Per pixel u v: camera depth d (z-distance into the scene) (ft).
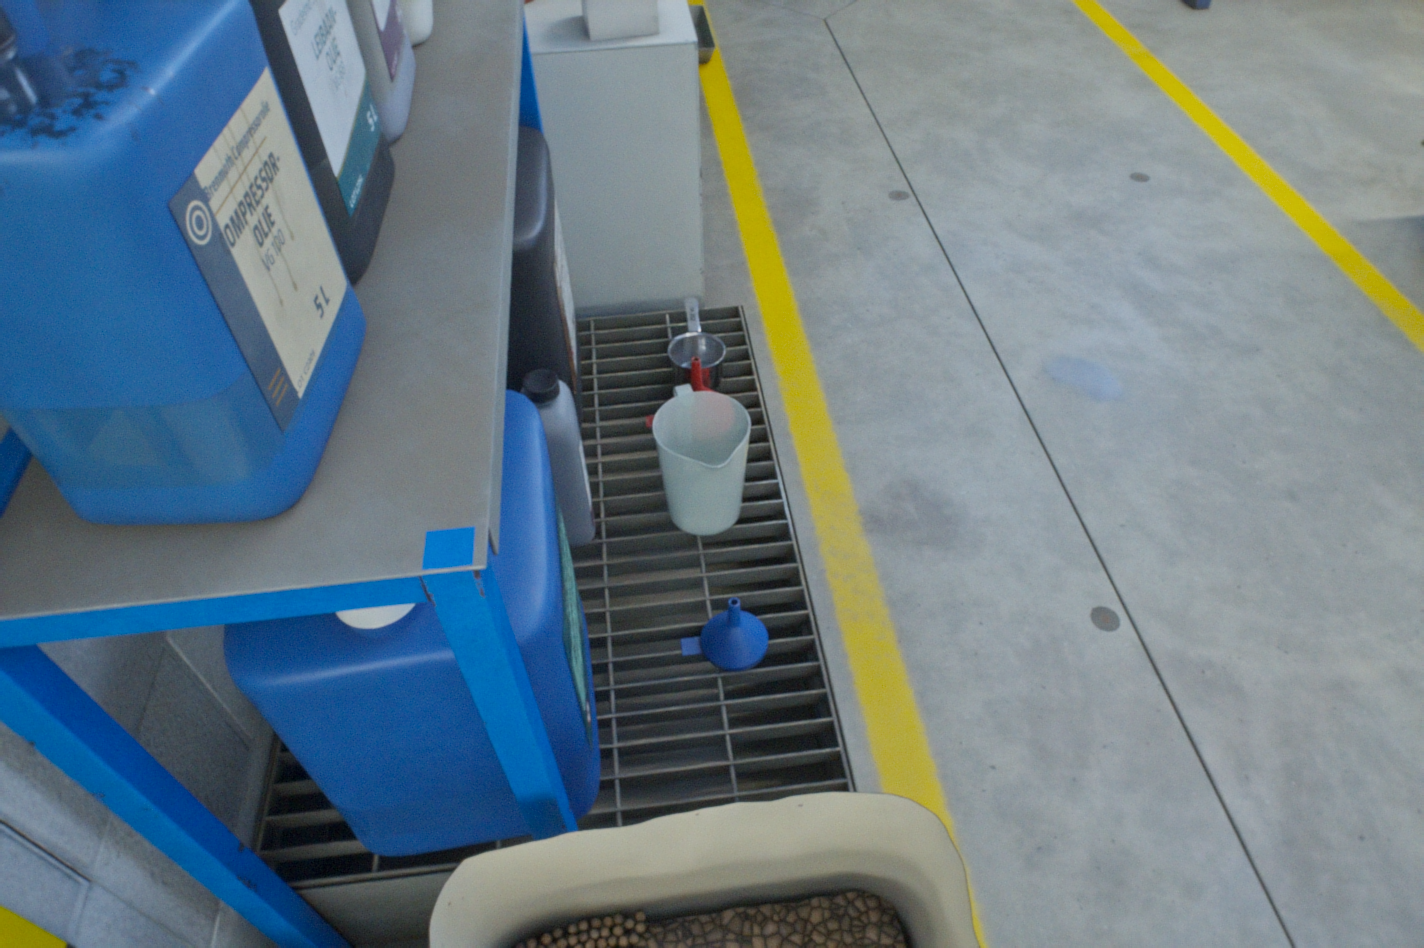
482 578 1.624
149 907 2.354
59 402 1.408
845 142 7.059
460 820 2.736
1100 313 5.596
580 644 2.916
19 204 1.154
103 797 2.006
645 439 4.103
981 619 4.125
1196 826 3.478
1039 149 6.953
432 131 2.633
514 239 3.256
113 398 1.405
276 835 3.000
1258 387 5.130
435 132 2.628
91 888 2.130
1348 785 3.572
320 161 1.916
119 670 2.336
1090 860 3.401
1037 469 4.734
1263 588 4.211
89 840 2.137
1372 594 4.178
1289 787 3.573
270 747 3.178
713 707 3.224
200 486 1.555
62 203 1.159
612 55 4.058
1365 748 3.675
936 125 7.226
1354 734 3.717
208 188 1.355
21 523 1.658
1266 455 4.777
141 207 1.219
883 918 2.525
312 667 2.084
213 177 1.370
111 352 1.338
